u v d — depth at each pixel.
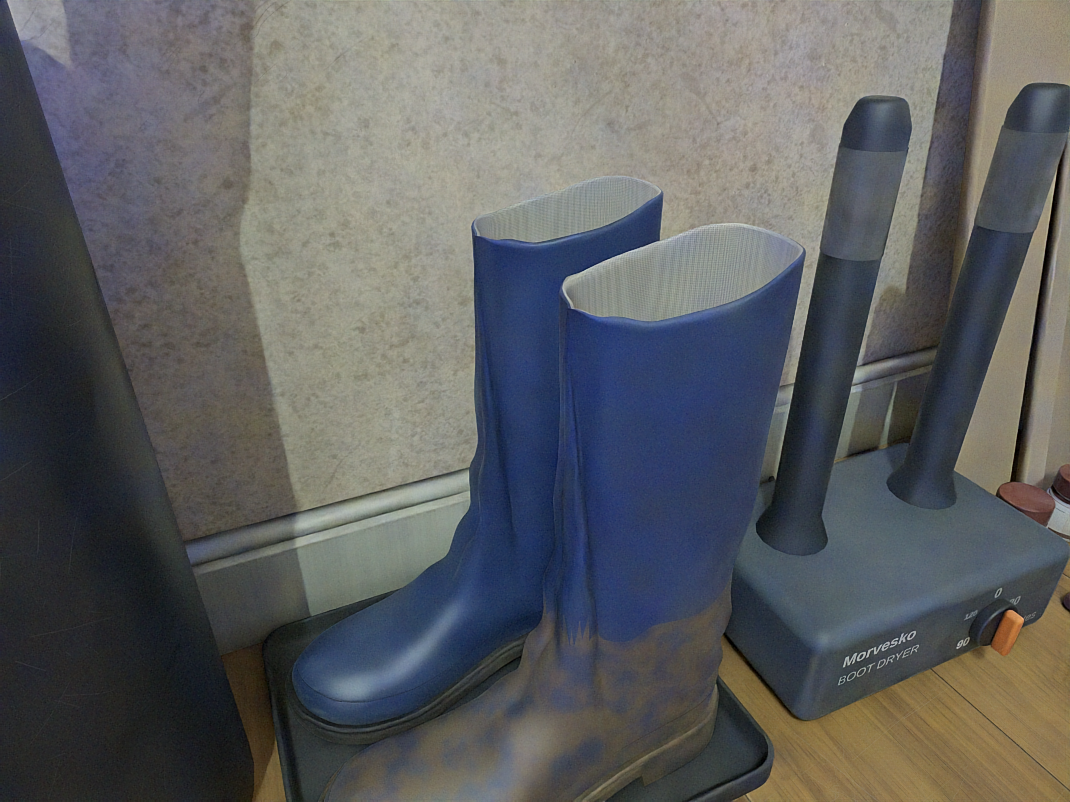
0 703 0.279
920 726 0.500
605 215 0.465
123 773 0.334
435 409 0.561
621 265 0.359
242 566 0.529
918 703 0.516
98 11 0.369
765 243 0.353
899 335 0.760
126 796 0.339
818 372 0.458
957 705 0.514
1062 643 0.561
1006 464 0.701
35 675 0.286
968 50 0.623
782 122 0.576
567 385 0.329
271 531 0.533
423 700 0.495
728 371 0.317
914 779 0.467
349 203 0.464
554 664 0.399
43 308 0.265
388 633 0.503
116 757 0.329
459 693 0.510
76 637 0.297
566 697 0.398
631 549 0.357
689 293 0.380
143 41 0.382
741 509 0.378
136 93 0.391
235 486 0.519
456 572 0.508
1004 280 0.478
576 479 0.347
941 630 0.499
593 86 0.497
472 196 0.496
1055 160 0.441
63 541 0.284
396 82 0.443
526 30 0.461
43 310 0.265
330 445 0.536
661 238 0.577
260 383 0.493
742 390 0.328
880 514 0.557
